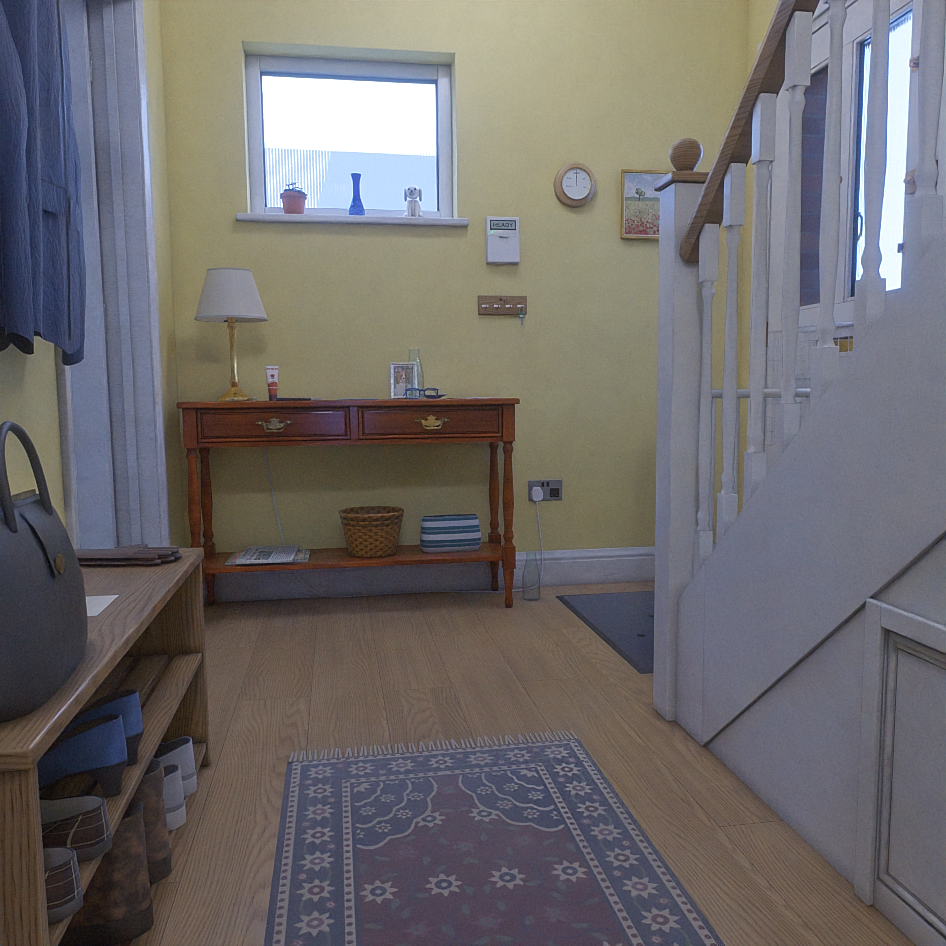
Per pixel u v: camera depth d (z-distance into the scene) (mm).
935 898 1137
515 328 3285
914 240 1139
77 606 983
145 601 1288
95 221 2543
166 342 2908
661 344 1953
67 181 1445
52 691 878
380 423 2905
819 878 1342
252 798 1629
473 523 3140
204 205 3048
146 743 1287
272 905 1283
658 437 1987
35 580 863
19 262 1287
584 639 2656
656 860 1388
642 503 3448
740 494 3487
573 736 1907
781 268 3131
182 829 1515
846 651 1320
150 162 2645
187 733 1757
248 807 1594
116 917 1114
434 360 3245
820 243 1358
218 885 1341
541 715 2033
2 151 1245
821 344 1369
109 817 1062
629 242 3324
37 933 779
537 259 3271
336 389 3195
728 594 1698
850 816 1321
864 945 1179
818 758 1406
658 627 2020
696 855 1412
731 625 1689
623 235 3292
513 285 3266
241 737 1922
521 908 1262
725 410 1710
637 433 3413
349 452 3228
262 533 3206
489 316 3263
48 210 1365
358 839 1464
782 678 1517
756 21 3250
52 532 961
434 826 1505
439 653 2529
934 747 1131
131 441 2653
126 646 1096
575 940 1187
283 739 1908
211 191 3047
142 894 1132
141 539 2701
